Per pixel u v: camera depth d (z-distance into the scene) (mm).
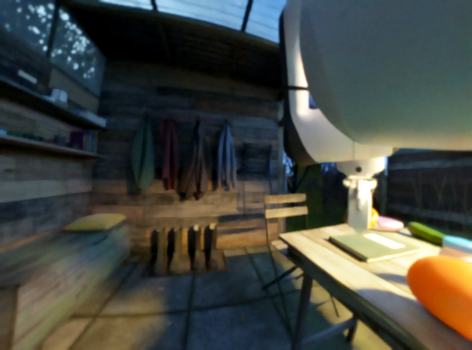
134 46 1325
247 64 1513
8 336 440
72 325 619
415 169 1967
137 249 1400
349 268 302
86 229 962
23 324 460
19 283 444
